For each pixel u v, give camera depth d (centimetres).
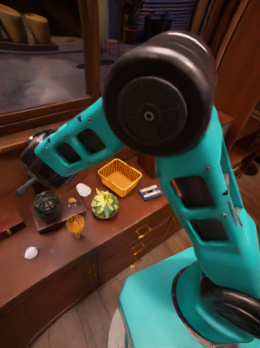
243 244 25.3
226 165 26.2
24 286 61.9
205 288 35.5
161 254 149.6
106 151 23.5
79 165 27.2
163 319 47.0
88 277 95.5
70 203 79.5
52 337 112.7
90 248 72.2
